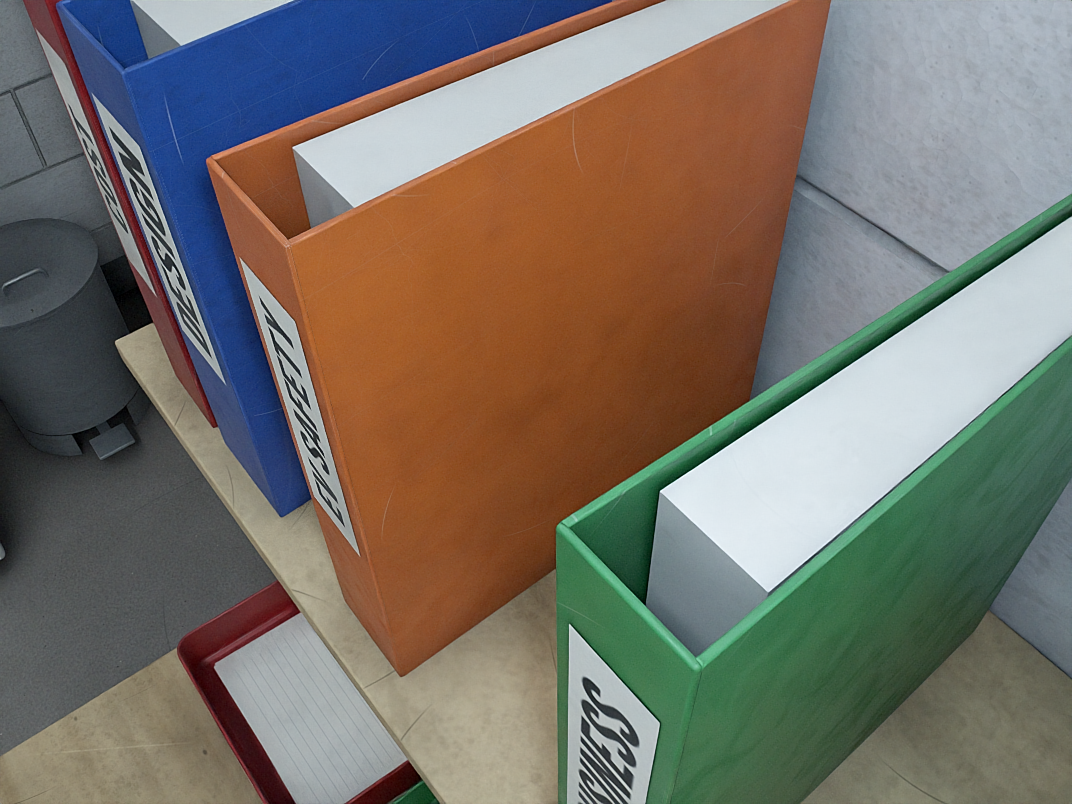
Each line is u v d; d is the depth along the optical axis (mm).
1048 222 324
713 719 260
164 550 2042
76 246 2011
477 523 497
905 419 275
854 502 258
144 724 1030
